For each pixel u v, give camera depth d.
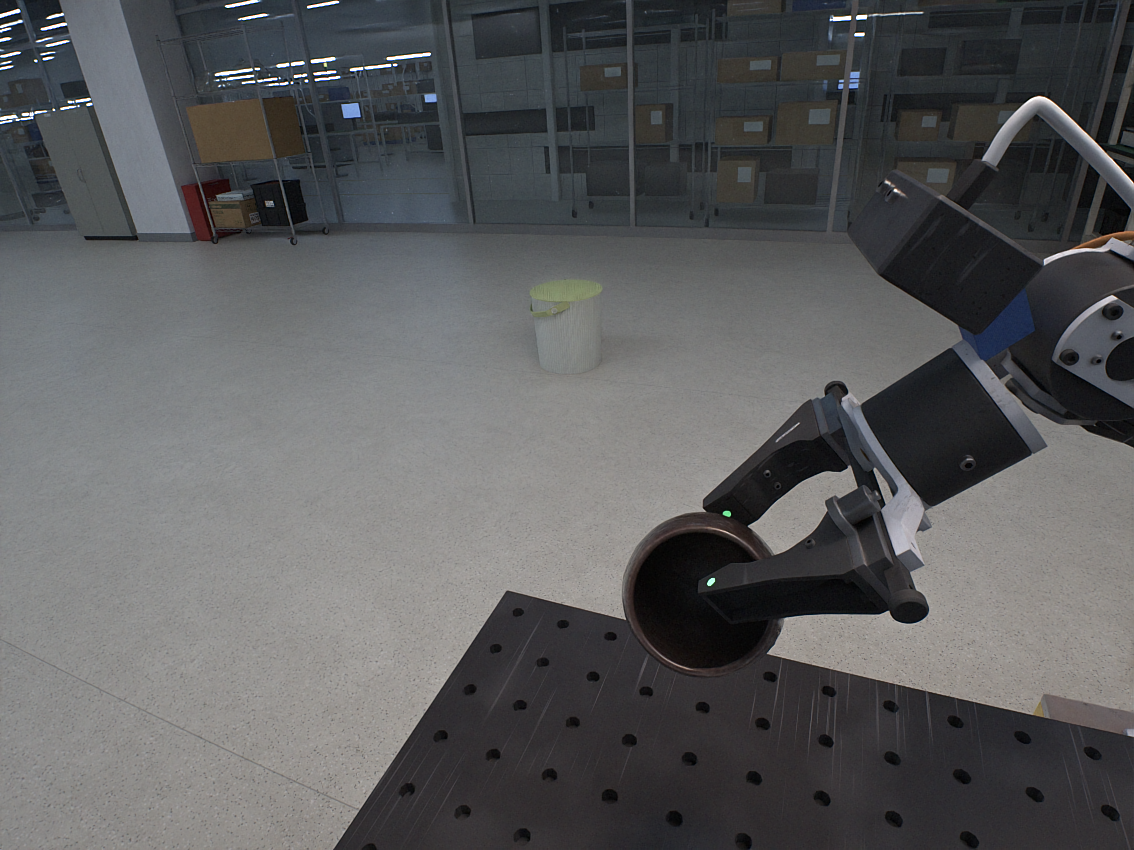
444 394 2.829
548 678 0.566
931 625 1.500
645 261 4.653
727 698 0.536
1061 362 0.225
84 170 6.764
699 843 0.432
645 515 1.962
